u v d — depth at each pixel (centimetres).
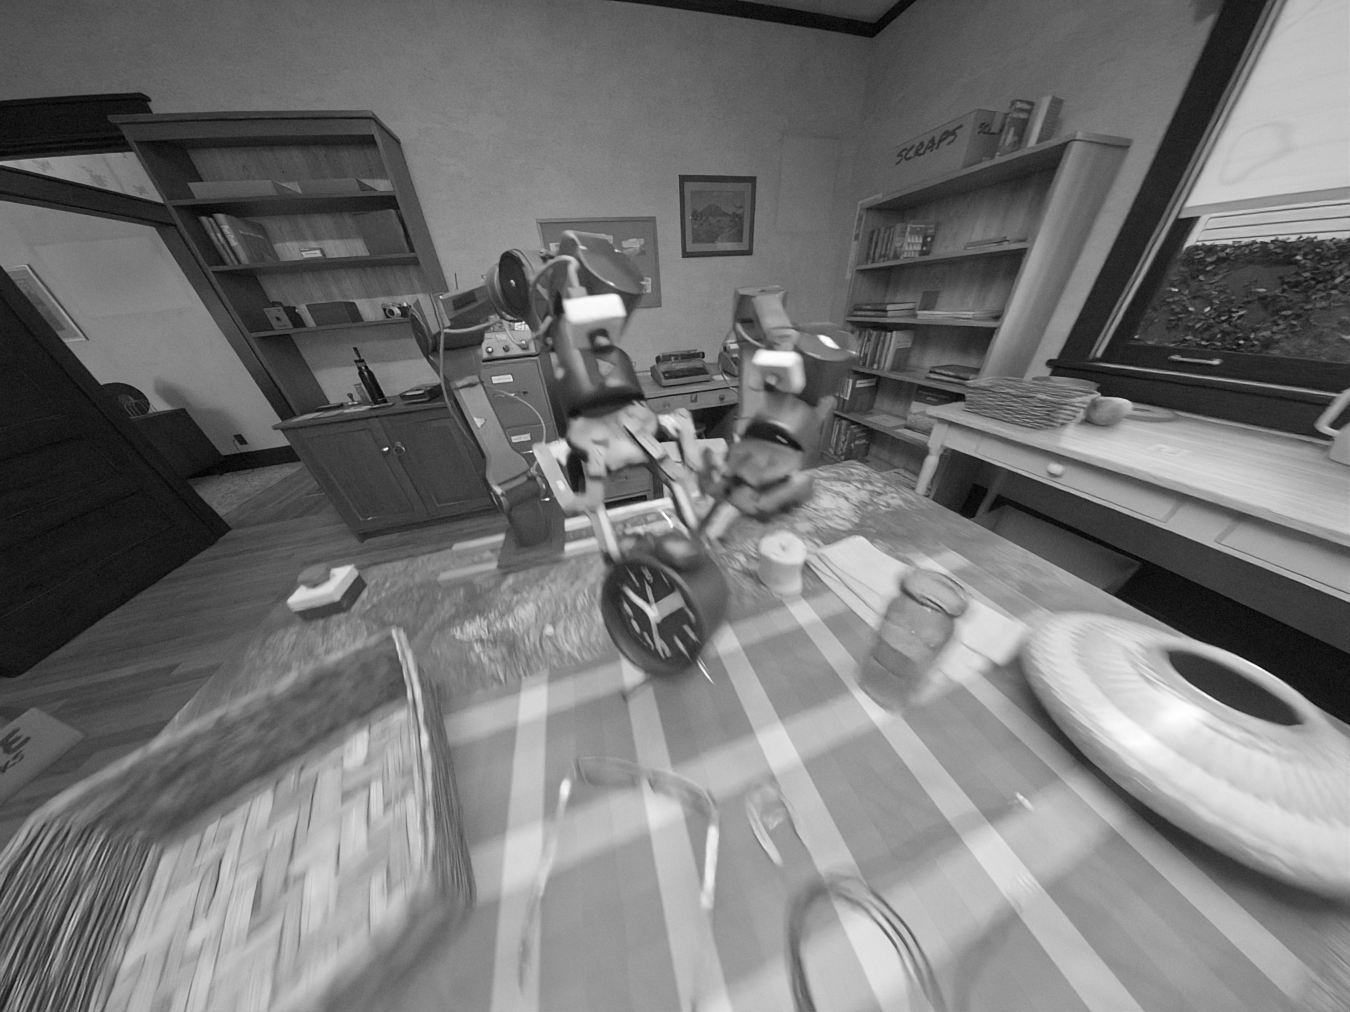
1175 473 73.7
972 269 153.3
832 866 26.6
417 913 20.0
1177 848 25.5
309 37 125.5
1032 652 33.9
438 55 138.1
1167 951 21.3
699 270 210.7
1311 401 81.9
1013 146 117.0
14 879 20.8
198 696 42.4
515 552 61.0
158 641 136.5
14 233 205.0
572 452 26.4
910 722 35.3
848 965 22.3
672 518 72.4
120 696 114.9
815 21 165.8
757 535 65.4
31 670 125.8
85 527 149.4
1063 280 122.9
